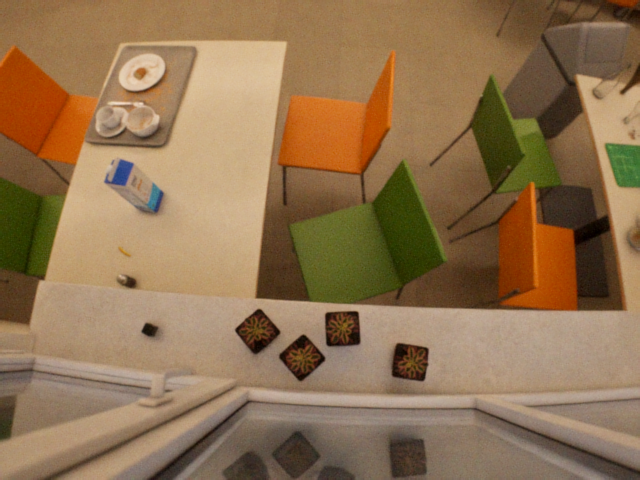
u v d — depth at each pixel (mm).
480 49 2428
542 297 1432
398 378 917
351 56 2358
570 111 1876
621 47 1502
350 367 923
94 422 343
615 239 1229
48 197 1508
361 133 1639
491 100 1371
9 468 200
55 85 1580
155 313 949
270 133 1308
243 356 924
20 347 857
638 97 1444
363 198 1822
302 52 2359
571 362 935
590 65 1533
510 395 870
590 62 1525
